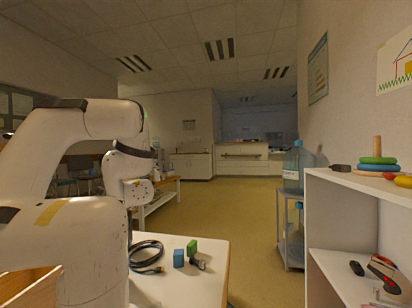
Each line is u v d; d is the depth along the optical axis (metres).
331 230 0.713
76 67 2.917
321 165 1.166
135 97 5.049
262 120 6.734
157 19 2.127
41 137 0.243
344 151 0.906
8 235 0.163
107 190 0.399
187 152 4.533
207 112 4.548
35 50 2.331
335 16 0.966
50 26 2.206
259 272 1.093
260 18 2.154
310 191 0.728
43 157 0.242
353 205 0.692
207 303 0.359
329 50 1.036
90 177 2.537
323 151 1.134
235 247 1.377
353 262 0.590
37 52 2.354
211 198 2.782
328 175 0.540
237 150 4.752
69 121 0.266
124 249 0.212
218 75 3.779
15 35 2.124
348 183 0.441
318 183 0.720
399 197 0.300
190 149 4.690
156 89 4.547
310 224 0.732
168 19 2.135
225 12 2.047
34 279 0.388
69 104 0.260
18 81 2.145
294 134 6.398
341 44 0.915
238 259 1.226
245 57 3.062
